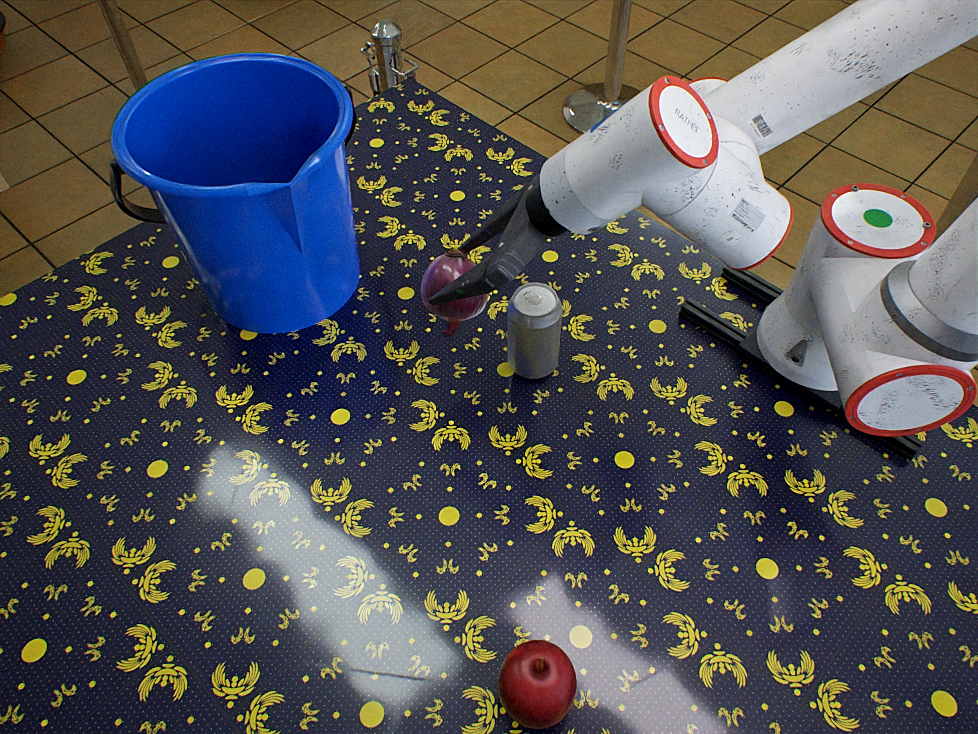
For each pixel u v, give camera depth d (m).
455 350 1.034
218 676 0.777
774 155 2.727
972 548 0.860
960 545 0.862
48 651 0.794
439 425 0.961
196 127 1.020
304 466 0.925
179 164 1.020
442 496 0.900
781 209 0.687
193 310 1.080
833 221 0.838
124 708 0.760
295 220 0.900
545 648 0.727
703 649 0.792
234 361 1.024
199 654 0.791
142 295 1.097
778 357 0.966
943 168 2.678
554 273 1.122
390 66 1.523
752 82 0.709
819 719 0.752
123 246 1.159
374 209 1.209
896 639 0.798
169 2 3.391
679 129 0.614
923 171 2.671
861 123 2.839
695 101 0.640
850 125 2.835
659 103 0.607
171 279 1.117
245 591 0.831
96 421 0.966
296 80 0.998
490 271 0.736
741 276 1.089
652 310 1.078
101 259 1.142
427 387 0.997
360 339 1.047
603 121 0.652
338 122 0.907
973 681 0.773
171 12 3.342
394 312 1.077
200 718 0.753
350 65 3.087
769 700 0.762
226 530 0.875
